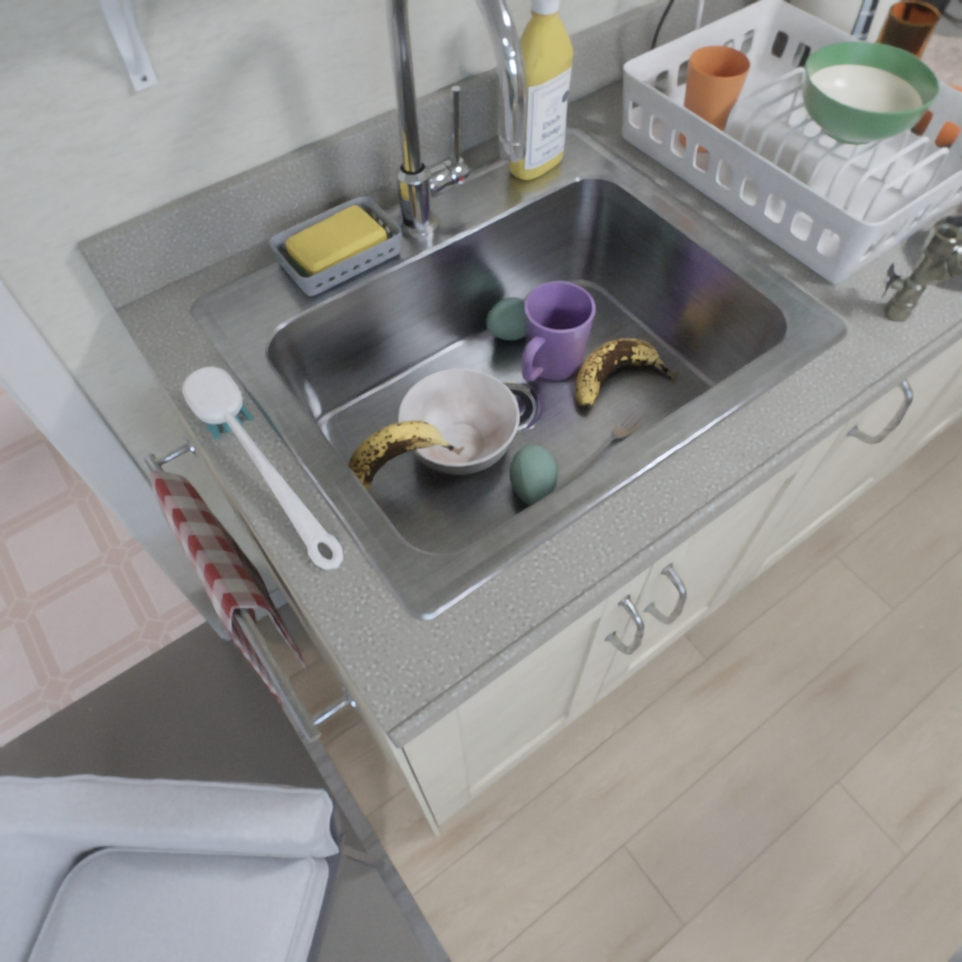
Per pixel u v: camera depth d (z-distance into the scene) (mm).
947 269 783
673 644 1595
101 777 912
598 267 1106
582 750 1482
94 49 698
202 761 1479
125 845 936
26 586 1685
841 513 1759
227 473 757
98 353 931
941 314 861
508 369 1045
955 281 889
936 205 958
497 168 1009
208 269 915
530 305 990
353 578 693
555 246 1063
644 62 984
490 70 979
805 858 1374
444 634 663
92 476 1052
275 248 879
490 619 670
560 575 692
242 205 883
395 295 939
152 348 848
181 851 960
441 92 953
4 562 1718
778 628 1611
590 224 1056
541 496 892
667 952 1299
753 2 1175
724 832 1400
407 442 868
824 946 1301
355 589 687
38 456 1874
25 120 705
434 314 1005
